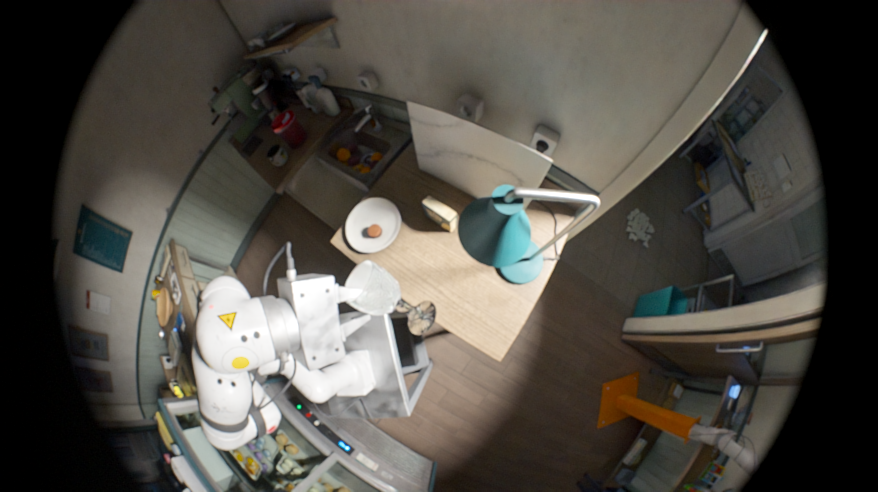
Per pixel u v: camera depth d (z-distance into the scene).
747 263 0.764
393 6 0.367
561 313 1.409
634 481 0.579
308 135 0.939
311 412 0.923
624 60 0.224
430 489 0.752
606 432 1.019
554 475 0.951
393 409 0.597
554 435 1.102
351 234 0.720
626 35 0.176
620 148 0.403
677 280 1.329
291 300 0.209
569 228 0.385
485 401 1.265
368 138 0.991
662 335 0.896
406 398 0.632
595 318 1.363
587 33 0.229
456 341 1.421
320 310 0.232
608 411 1.081
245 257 1.766
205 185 1.089
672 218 1.526
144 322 0.634
